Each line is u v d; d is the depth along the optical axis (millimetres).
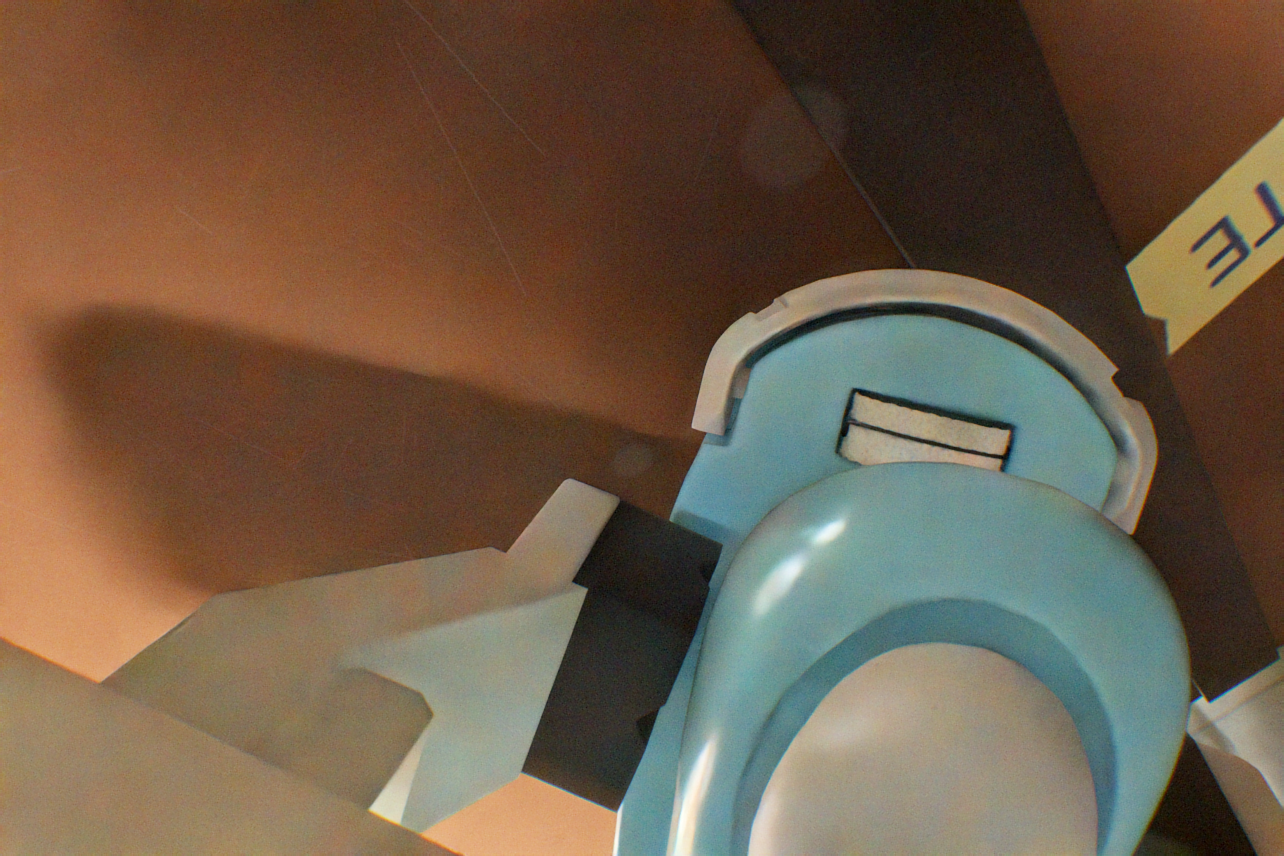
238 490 101
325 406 98
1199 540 192
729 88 89
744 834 57
